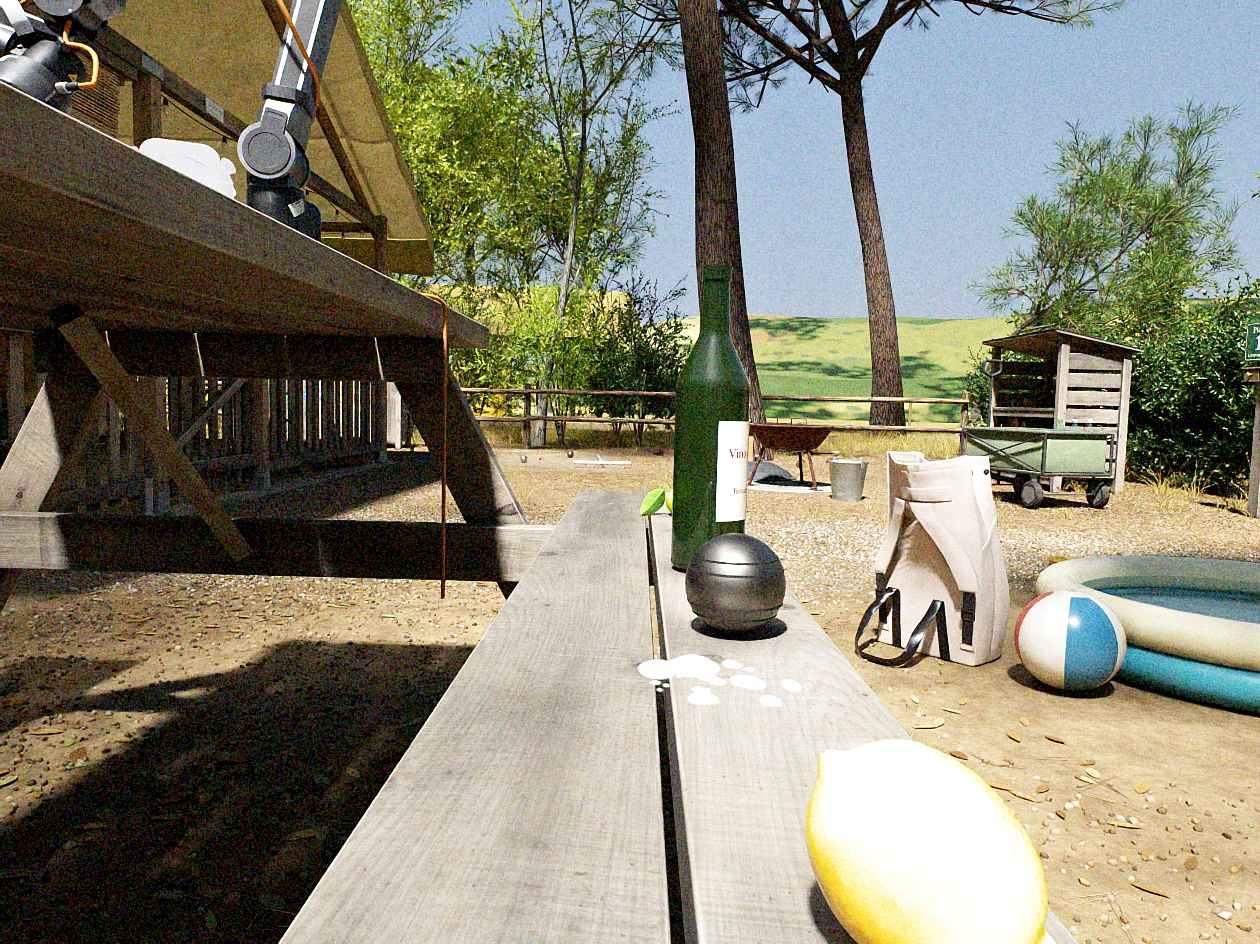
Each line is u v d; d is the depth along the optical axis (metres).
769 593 0.595
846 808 0.243
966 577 2.005
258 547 1.400
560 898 0.287
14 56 0.907
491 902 0.284
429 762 0.392
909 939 0.227
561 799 0.359
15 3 0.935
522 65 11.725
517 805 0.353
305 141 1.027
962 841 0.229
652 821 0.342
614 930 0.271
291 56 0.974
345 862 0.306
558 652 0.569
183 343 1.376
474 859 0.310
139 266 0.654
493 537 1.394
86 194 0.435
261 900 1.030
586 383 11.449
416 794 0.360
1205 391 6.720
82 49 0.938
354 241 8.234
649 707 0.470
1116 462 6.546
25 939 0.946
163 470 4.271
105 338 1.377
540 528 1.393
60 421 1.429
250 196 0.981
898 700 1.793
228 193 1.161
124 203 0.467
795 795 0.368
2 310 1.055
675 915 1.013
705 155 9.351
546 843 0.323
